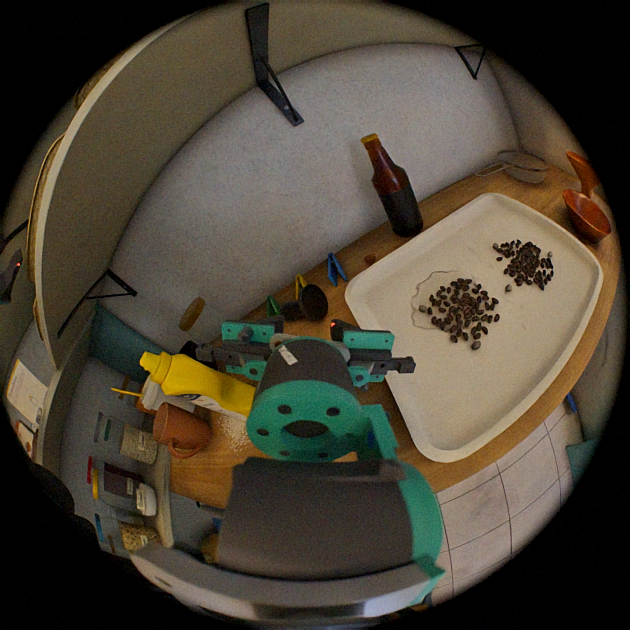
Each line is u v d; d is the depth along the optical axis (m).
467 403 0.130
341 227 0.375
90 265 0.196
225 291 0.433
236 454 0.248
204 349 0.136
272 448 0.081
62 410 0.184
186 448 0.256
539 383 0.075
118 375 0.539
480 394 0.126
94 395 0.389
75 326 0.231
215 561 0.198
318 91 0.181
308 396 0.070
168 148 0.173
